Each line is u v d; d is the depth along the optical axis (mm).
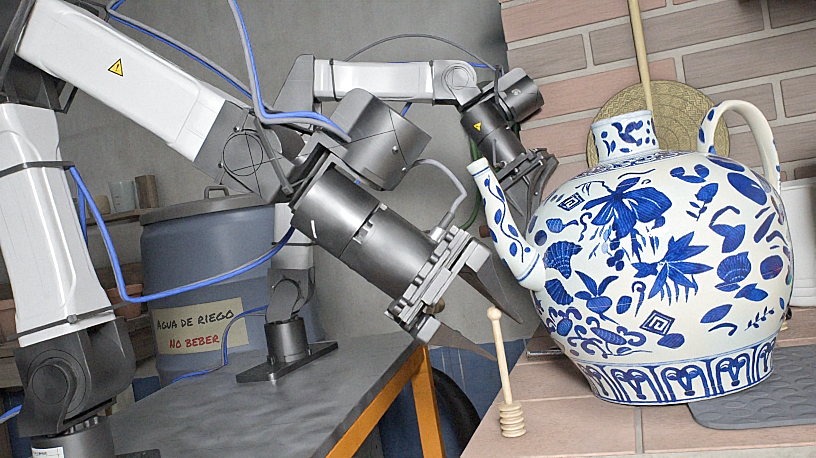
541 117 1120
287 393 907
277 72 2397
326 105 2353
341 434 734
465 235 524
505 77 1068
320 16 2338
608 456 527
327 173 543
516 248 633
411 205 2290
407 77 1063
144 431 832
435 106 2244
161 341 2000
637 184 589
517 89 1060
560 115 1113
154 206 2521
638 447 534
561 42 1103
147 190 2504
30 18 564
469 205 2234
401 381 1021
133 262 2623
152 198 2517
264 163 529
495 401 709
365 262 539
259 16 2403
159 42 2525
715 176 583
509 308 587
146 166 2577
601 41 1086
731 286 560
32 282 585
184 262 1933
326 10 2330
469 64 1080
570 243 600
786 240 596
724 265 558
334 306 2395
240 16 537
